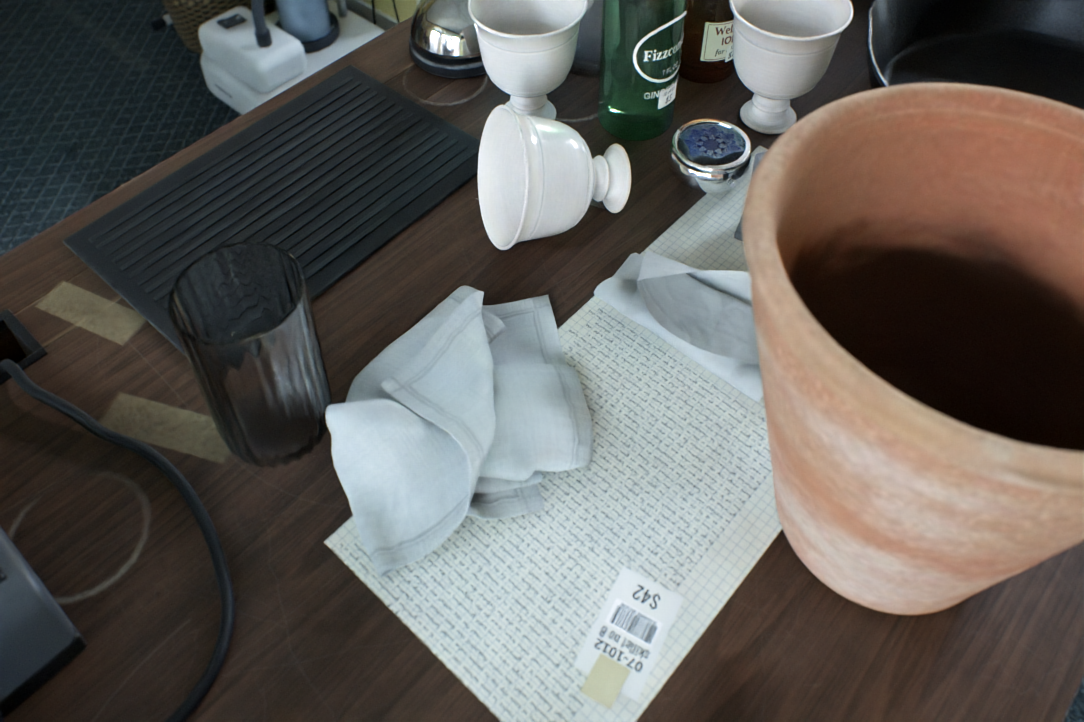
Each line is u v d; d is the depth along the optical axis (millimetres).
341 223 616
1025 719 407
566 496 483
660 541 465
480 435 470
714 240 605
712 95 708
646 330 556
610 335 553
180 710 409
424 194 635
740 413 515
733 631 435
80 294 583
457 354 507
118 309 575
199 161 662
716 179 621
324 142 674
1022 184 412
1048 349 425
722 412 516
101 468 499
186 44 2522
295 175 650
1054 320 420
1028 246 421
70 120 2333
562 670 424
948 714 409
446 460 474
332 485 490
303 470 496
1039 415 430
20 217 2100
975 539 333
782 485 423
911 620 437
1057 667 422
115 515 481
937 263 444
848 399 304
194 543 469
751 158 636
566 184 561
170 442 510
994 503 305
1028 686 416
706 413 516
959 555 350
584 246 603
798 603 443
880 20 700
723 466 493
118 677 426
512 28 678
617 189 602
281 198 633
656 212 623
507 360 536
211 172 654
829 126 391
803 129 385
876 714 410
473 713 413
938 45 737
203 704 417
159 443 509
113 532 474
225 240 607
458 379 500
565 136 567
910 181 425
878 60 698
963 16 739
